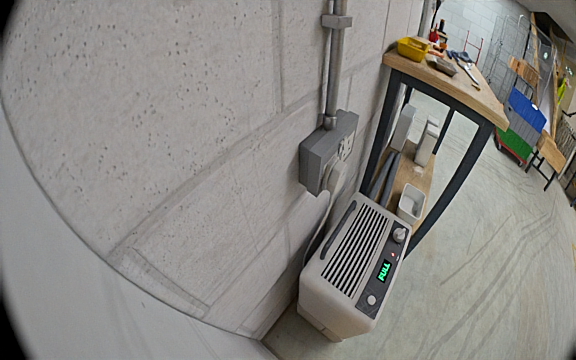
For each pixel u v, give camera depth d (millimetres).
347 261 485
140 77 96
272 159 271
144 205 132
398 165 1196
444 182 1394
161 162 135
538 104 1338
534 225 963
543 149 1122
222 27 132
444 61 534
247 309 430
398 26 564
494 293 726
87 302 53
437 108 2303
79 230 78
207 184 189
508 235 979
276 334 763
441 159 1587
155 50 97
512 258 839
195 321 245
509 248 902
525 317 491
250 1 140
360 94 478
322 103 327
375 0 335
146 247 144
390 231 538
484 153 1695
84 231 83
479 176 1442
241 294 364
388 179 1067
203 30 120
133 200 121
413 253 1018
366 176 847
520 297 614
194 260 210
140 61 91
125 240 123
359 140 654
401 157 1248
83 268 67
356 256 491
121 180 107
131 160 111
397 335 726
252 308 458
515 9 1420
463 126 2054
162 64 106
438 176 1440
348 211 538
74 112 61
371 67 473
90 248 90
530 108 1157
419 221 917
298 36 210
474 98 382
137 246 135
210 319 295
